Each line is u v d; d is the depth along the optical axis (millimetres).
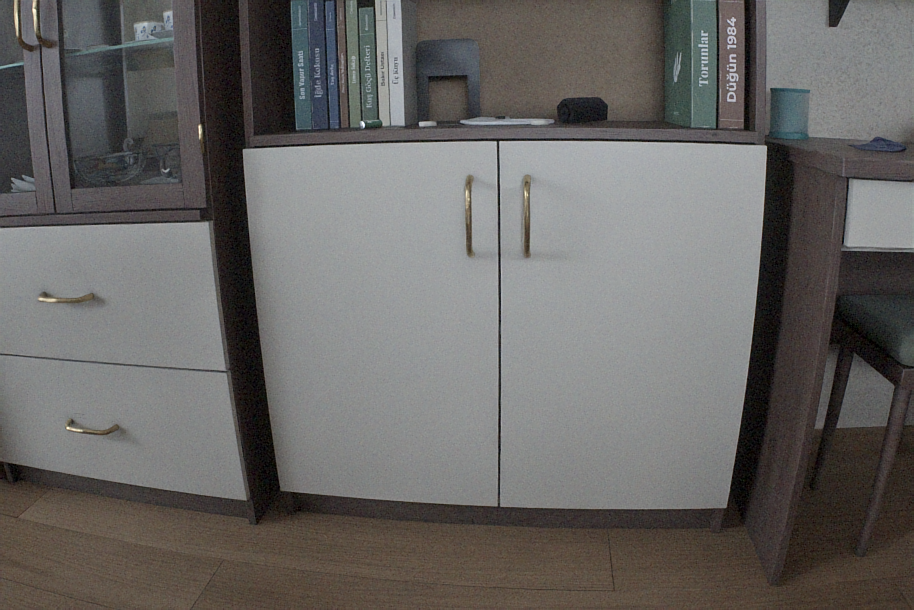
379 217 1149
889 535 1145
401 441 1257
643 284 1113
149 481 1321
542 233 1116
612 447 1199
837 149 966
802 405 999
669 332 1128
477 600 1106
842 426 1476
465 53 1273
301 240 1181
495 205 1115
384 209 1144
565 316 1147
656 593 1088
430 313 1181
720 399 1145
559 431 1205
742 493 1289
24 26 1098
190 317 1199
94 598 1072
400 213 1142
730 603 1038
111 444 1312
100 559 1185
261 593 1123
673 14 1166
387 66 1208
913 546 1098
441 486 1271
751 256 1072
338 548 1259
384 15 1183
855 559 1096
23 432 1351
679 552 1194
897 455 1429
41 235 1206
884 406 1447
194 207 1141
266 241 1191
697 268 1092
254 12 1132
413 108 1302
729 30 1026
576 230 1106
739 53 1033
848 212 878
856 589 1016
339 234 1167
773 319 1162
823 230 931
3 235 1222
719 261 1083
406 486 1283
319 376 1246
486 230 1128
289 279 1203
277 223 1179
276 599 1108
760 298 1243
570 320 1148
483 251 1138
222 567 1190
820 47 1267
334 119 1239
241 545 1261
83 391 1288
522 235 1122
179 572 1167
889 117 1277
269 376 1262
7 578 1095
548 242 1118
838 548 1136
